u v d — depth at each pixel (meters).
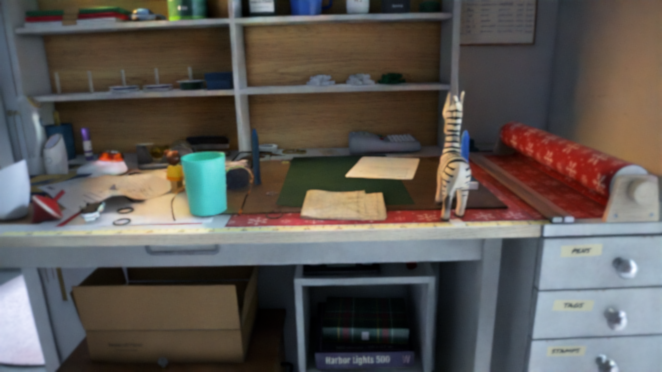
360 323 1.289
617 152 1.007
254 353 1.228
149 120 1.348
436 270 1.485
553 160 0.910
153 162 1.172
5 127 1.352
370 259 0.823
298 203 0.844
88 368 1.174
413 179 0.988
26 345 1.924
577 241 0.725
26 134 1.228
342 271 1.175
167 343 1.176
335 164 1.140
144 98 1.331
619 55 0.987
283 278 1.496
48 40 1.286
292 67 1.305
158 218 0.794
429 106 1.333
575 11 1.165
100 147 1.371
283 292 1.510
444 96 1.258
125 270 1.492
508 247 0.875
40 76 1.272
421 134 1.356
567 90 1.223
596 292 0.750
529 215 0.775
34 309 1.522
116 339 1.175
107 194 0.853
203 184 0.772
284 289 1.507
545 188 0.910
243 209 0.821
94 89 1.324
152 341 1.175
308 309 1.421
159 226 0.757
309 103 1.333
